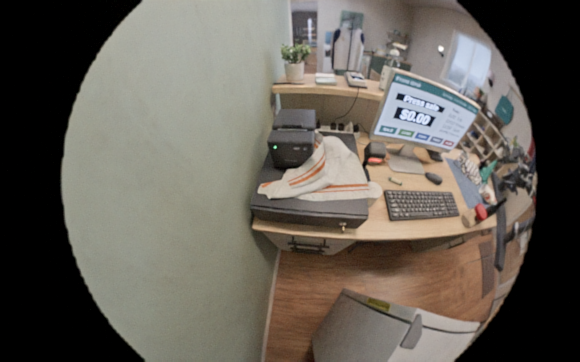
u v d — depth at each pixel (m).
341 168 0.466
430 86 0.325
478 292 0.532
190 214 0.226
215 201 0.306
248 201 0.496
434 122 0.426
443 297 0.693
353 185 0.444
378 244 1.099
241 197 0.441
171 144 0.174
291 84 0.560
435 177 0.544
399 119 0.463
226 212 0.356
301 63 0.528
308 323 0.771
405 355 0.142
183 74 0.161
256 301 0.575
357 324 0.413
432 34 1.529
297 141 0.393
